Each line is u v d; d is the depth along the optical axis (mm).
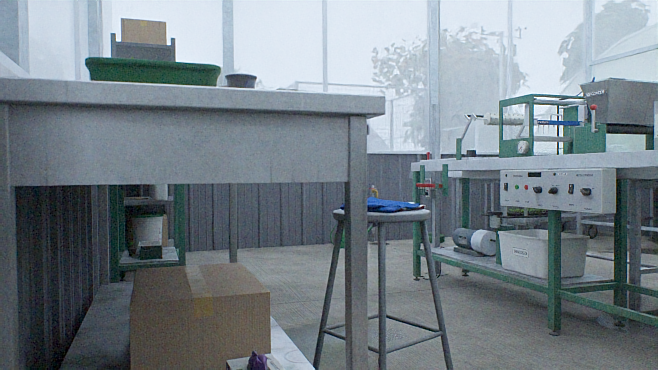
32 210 1368
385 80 5561
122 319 1880
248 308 1349
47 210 1558
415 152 5642
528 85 6200
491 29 6005
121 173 882
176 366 1291
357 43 5443
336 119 1011
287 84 5196
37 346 1385
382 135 5563
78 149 859
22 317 1180
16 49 1185
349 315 1031
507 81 6096
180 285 1455
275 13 5140
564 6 6358
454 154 5814
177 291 1380
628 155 1892
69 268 1829
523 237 2531
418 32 5684
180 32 4838
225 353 1331
